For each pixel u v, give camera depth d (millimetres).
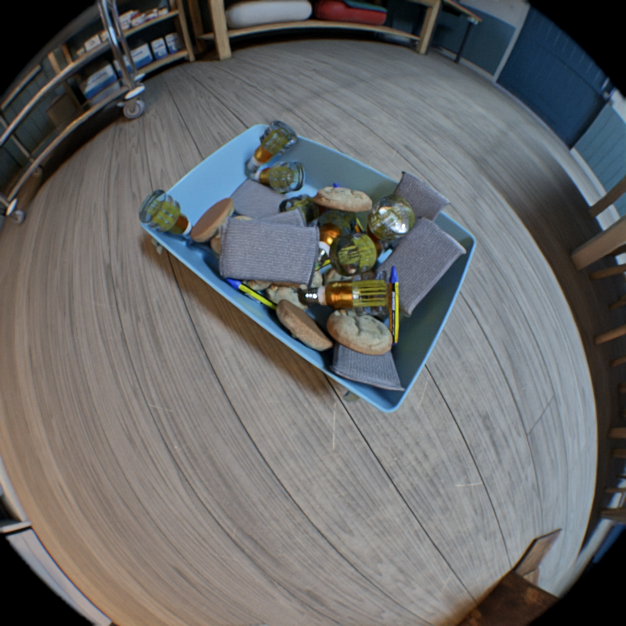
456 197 445
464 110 627
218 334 347
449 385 336
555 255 432
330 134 482
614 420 280
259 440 309
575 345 361
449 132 537
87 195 436
